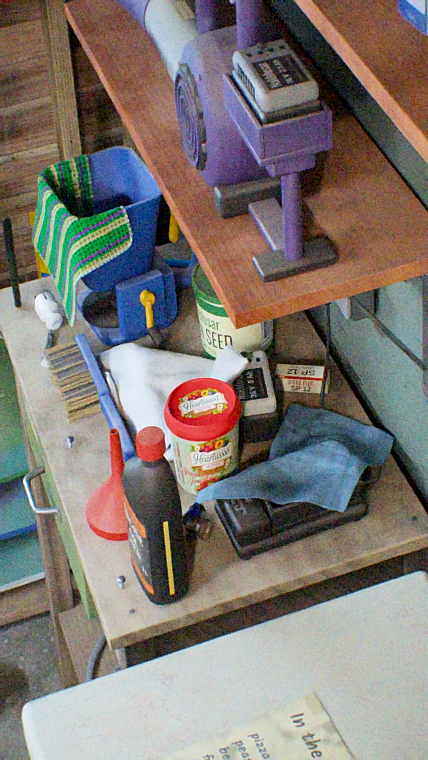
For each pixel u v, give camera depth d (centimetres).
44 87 363.2
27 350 266.6
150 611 218.6
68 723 196.6
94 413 251.9
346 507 227.0
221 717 195.2
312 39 241.9
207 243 206.3
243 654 202.6
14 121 364.4
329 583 226.6
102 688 200.3
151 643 219.7
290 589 221.7
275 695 197.0
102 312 268.8
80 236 251.0
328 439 241.5
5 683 326.4
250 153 205.0
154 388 249.1
